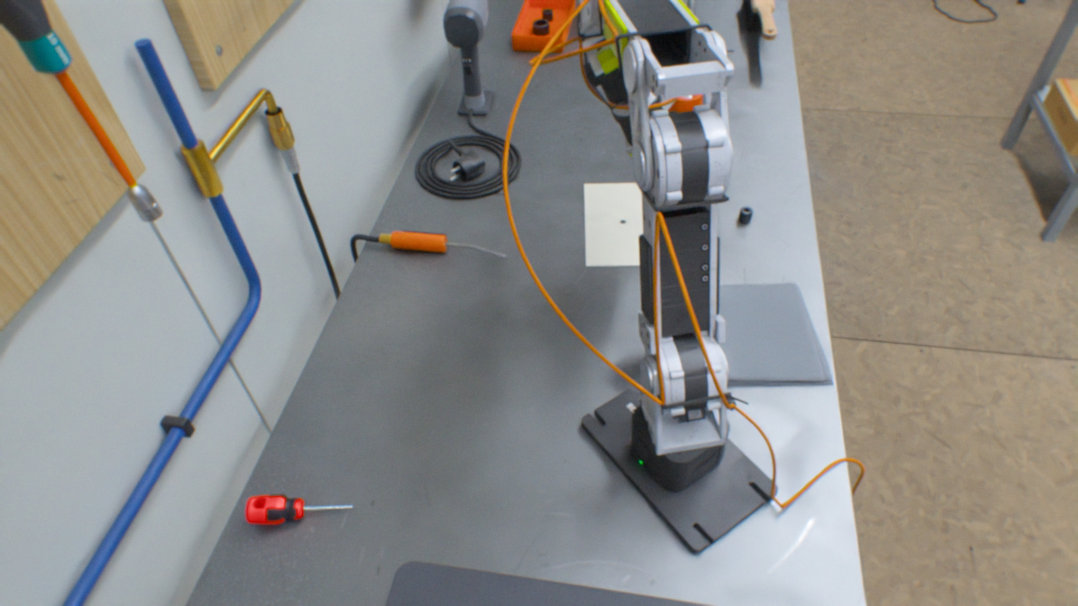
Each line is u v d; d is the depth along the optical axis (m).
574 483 0.851
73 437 0.658
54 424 0.636
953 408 1.943
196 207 0.799
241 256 0.860
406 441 0.899
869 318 2.168
